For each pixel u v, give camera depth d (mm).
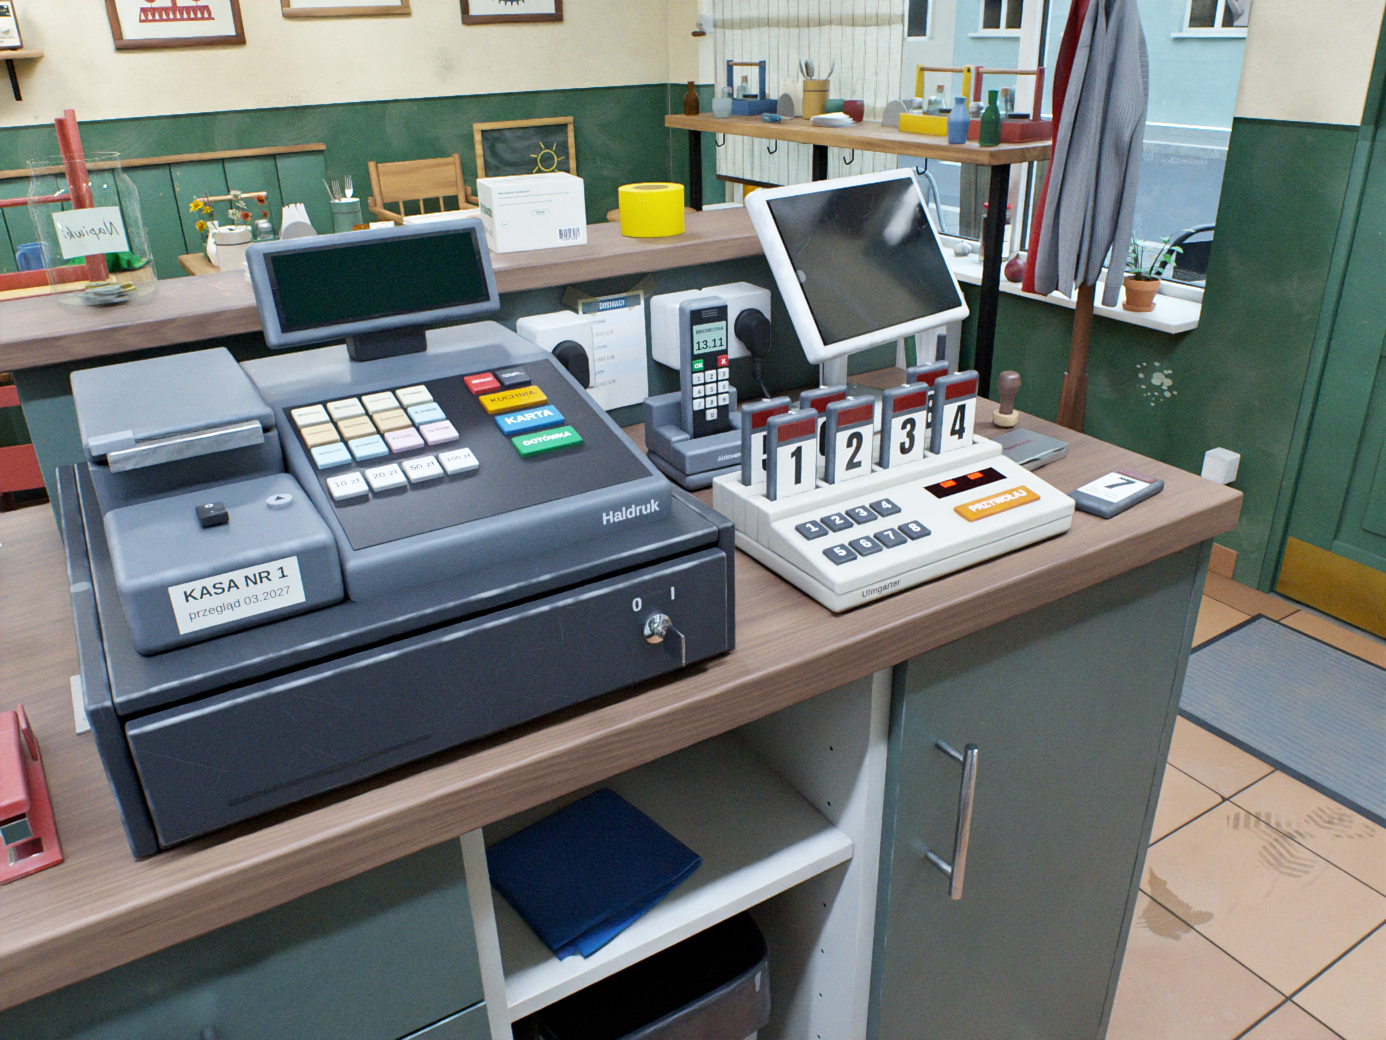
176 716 560
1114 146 2333
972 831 1005
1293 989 1570
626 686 732
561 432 758
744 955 1080
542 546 695
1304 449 2495
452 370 821
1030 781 1028
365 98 3896
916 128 3051
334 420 748
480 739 690
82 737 700
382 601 641
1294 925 1682
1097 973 1272
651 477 733
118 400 732
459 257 861
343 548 641
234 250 2837
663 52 4441
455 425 759
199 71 3585
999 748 978
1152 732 1124
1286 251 2402
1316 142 2284
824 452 950
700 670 758
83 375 791
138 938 570
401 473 699
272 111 3749
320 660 726
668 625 687
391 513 671
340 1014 684
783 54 3863
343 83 3838
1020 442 1104
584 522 705
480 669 648
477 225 868
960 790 904
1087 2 2395
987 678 928
